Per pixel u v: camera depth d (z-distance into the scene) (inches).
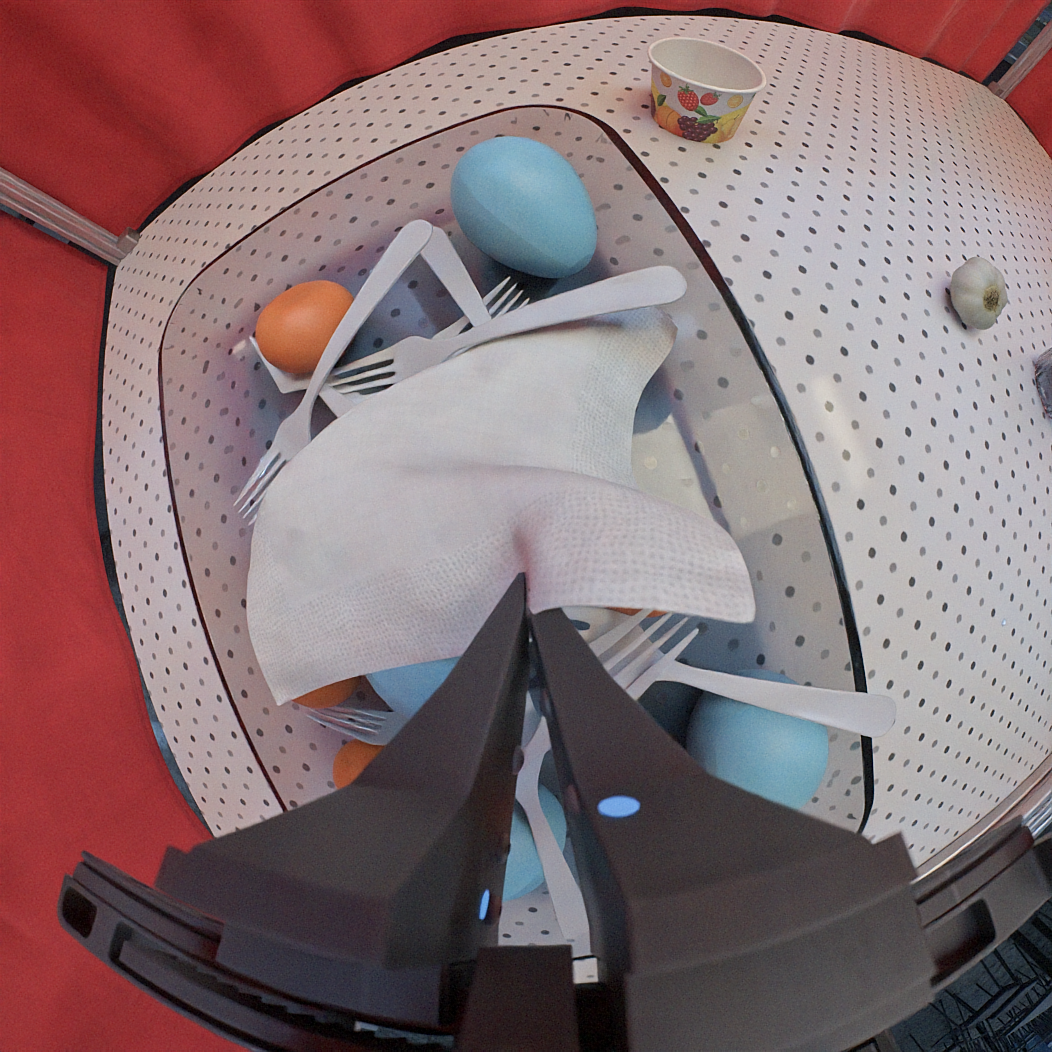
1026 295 5.42
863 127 6.09
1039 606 5.61
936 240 5.98
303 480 5.39
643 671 5.15
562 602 2.86
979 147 5.15
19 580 5.70
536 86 7.30
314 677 5.21
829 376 6.61
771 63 6.38
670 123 6.60
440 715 2.18
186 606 8.34
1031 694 5.55
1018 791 5.22
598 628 5.52
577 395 5.88
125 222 8.51
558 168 4.89
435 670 4.80
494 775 2.18
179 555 8.36
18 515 5.99
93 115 3.93
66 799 4.88
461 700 2.28
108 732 7.04
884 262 6.30
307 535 5.19
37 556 6.46
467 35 9.91
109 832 5.59
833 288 6.54
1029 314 5.45
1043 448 5.58
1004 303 4.71
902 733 6.29
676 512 3.44
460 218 5.67
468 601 4.45
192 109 6.03
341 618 5.08
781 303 6.71
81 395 8.36
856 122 6.12
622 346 6.17
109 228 8.13
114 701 7.54
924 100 5.43
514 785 2.83
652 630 4.87
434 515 4.48
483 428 5.86
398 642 4.81
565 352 5.90
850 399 6.55
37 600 6.14
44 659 5.70
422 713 2.20
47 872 3.22
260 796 8.13
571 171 5.07
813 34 5.98
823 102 6.24
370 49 6.86
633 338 6.18
